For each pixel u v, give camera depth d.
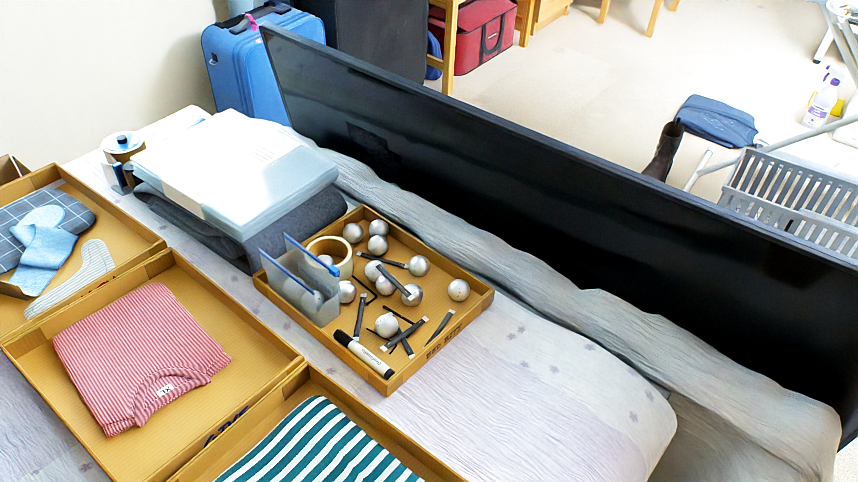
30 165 1.987
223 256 1.294
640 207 1.153
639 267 1.269
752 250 1.068
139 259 1.245
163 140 1.481
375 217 1.365
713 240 1.104
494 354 1.154
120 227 1.352
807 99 2.914
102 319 1.163
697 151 2.601
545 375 1.114
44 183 1.432
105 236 1.332
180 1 2.112
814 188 2.452
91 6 1.905
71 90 1.975
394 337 1.169
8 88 1.837
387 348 1.136
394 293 1.245
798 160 2.402
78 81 1.978
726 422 1.151
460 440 1.030
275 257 1.267
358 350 1.125
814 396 1.227
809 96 2.933
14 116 1.884
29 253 1.258
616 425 1.043
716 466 1.203
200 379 1.080
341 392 1.049
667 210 1.119
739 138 2.623
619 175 1.128
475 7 2.935
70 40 1.904
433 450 1.018
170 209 1.334
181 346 1.123
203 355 1.111
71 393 1.067
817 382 1.195
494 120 1.234
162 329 1.148
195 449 0.975
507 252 1.389
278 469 0.967
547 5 3.203
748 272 1.107
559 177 1.227
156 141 1.574
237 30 2.086
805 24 3.462
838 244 1.965
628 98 2.876
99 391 1.057
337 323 1.189
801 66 3.131
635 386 1.102
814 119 2.709
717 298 1.198
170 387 1.071
